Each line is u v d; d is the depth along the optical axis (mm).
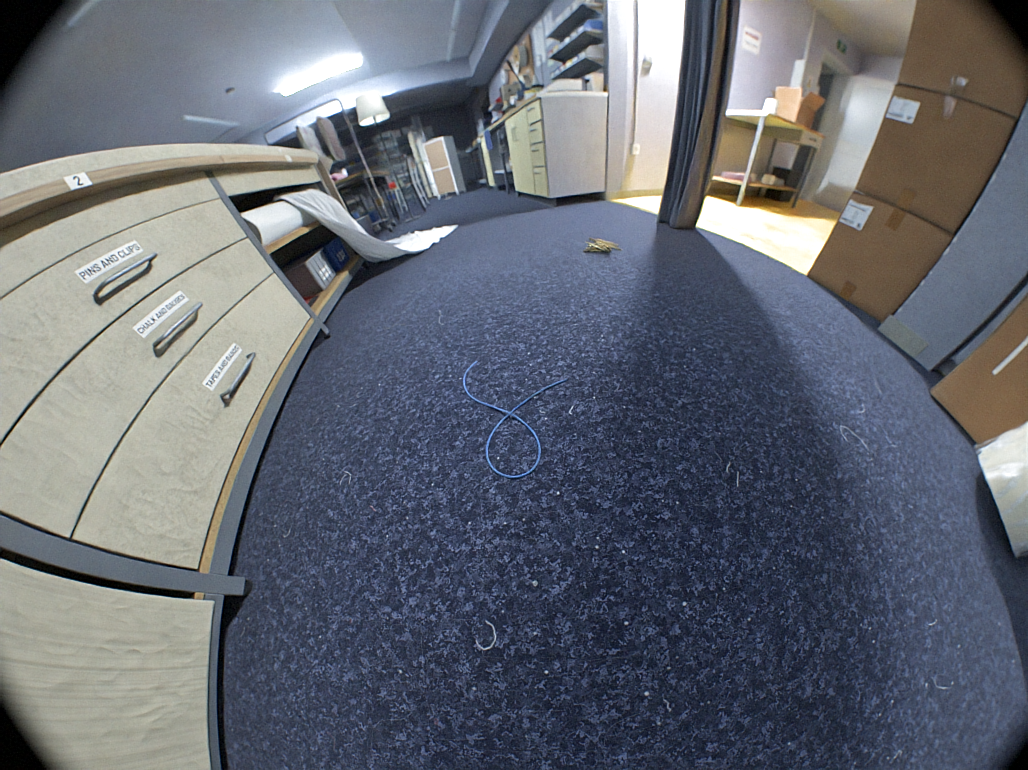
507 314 797
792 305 662
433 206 3447
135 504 170
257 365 525
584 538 354
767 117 1103
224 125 1424
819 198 2157
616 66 1104
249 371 494
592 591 303
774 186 1651
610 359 597
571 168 1678
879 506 254
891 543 209
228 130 1573
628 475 408
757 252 967
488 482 436
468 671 249
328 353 837
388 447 515
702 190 1045
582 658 248
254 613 286
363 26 1085
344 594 323
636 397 513
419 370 674
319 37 980
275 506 441
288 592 320
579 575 320
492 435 502
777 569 261
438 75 2461
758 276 808
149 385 237
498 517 393
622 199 1948
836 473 319
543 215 1731
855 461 319
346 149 4577
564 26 1029
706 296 737
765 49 890
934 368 373
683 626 250
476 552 360
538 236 1347
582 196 2197
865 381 422
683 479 386
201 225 356
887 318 484
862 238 504
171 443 262
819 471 332
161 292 267
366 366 732
